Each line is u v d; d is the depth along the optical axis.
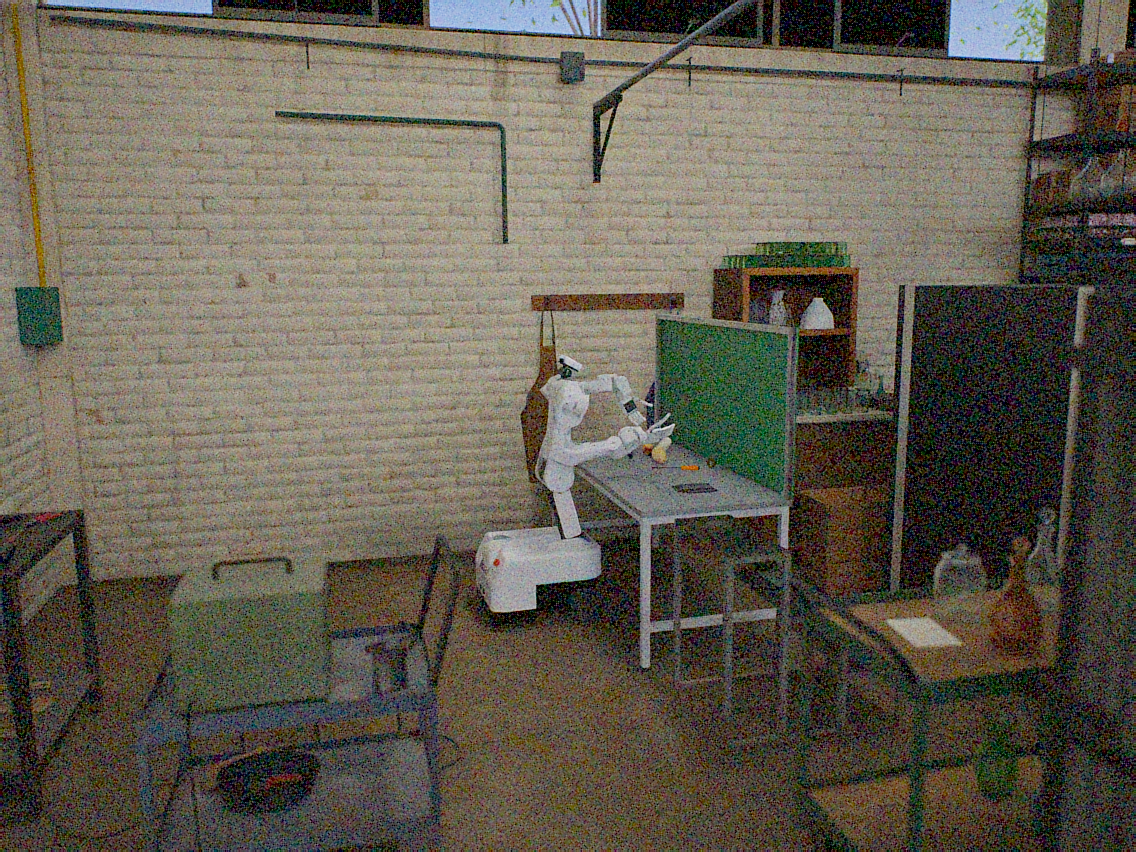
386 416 5.544
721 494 4.158
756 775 3.168
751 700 3.728
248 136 5.115
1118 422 1.462
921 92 6.079
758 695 3.772
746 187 5.884
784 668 3.333
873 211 6.124
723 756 3.295
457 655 4.200
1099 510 1.508
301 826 2.564
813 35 5.898
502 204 5.433
